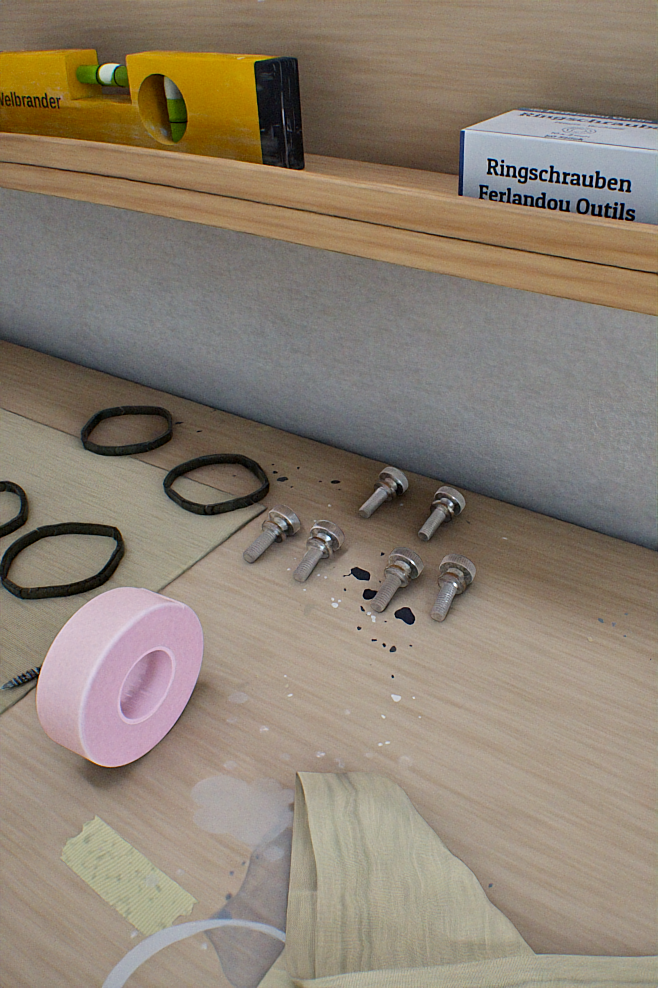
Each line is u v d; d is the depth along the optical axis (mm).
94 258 609
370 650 398
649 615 421
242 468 535
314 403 564
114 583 436
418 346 495
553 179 300
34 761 343
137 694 348
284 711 367
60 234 616
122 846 311
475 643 402
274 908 292
